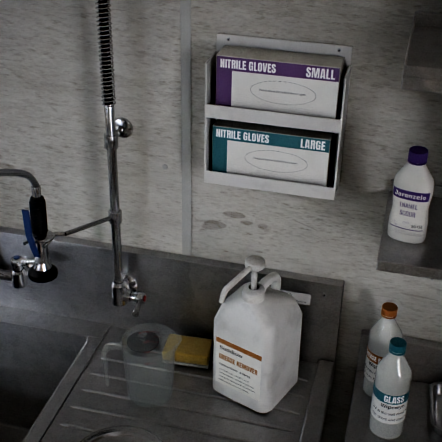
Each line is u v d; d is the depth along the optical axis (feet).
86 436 5.506
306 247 5.990
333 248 5.937
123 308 6.595
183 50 5.486
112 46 5.356
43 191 6.343
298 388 6.118
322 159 5.349
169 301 6.443
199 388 6.096
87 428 5.714
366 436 5.703
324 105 5.168
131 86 5.720
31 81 5.903
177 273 6.292
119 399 5.982
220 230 6.107
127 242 6.377
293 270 6.115
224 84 5.270
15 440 7.117
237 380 5.819
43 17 5.639
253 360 5.640
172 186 6.028
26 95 5.969
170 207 6.121
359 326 6.207
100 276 6.496
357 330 6.229
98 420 5.799
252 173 5.528
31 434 5.665
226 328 5.670
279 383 5.825
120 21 5.510
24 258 6.408
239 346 5.666
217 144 5.489
